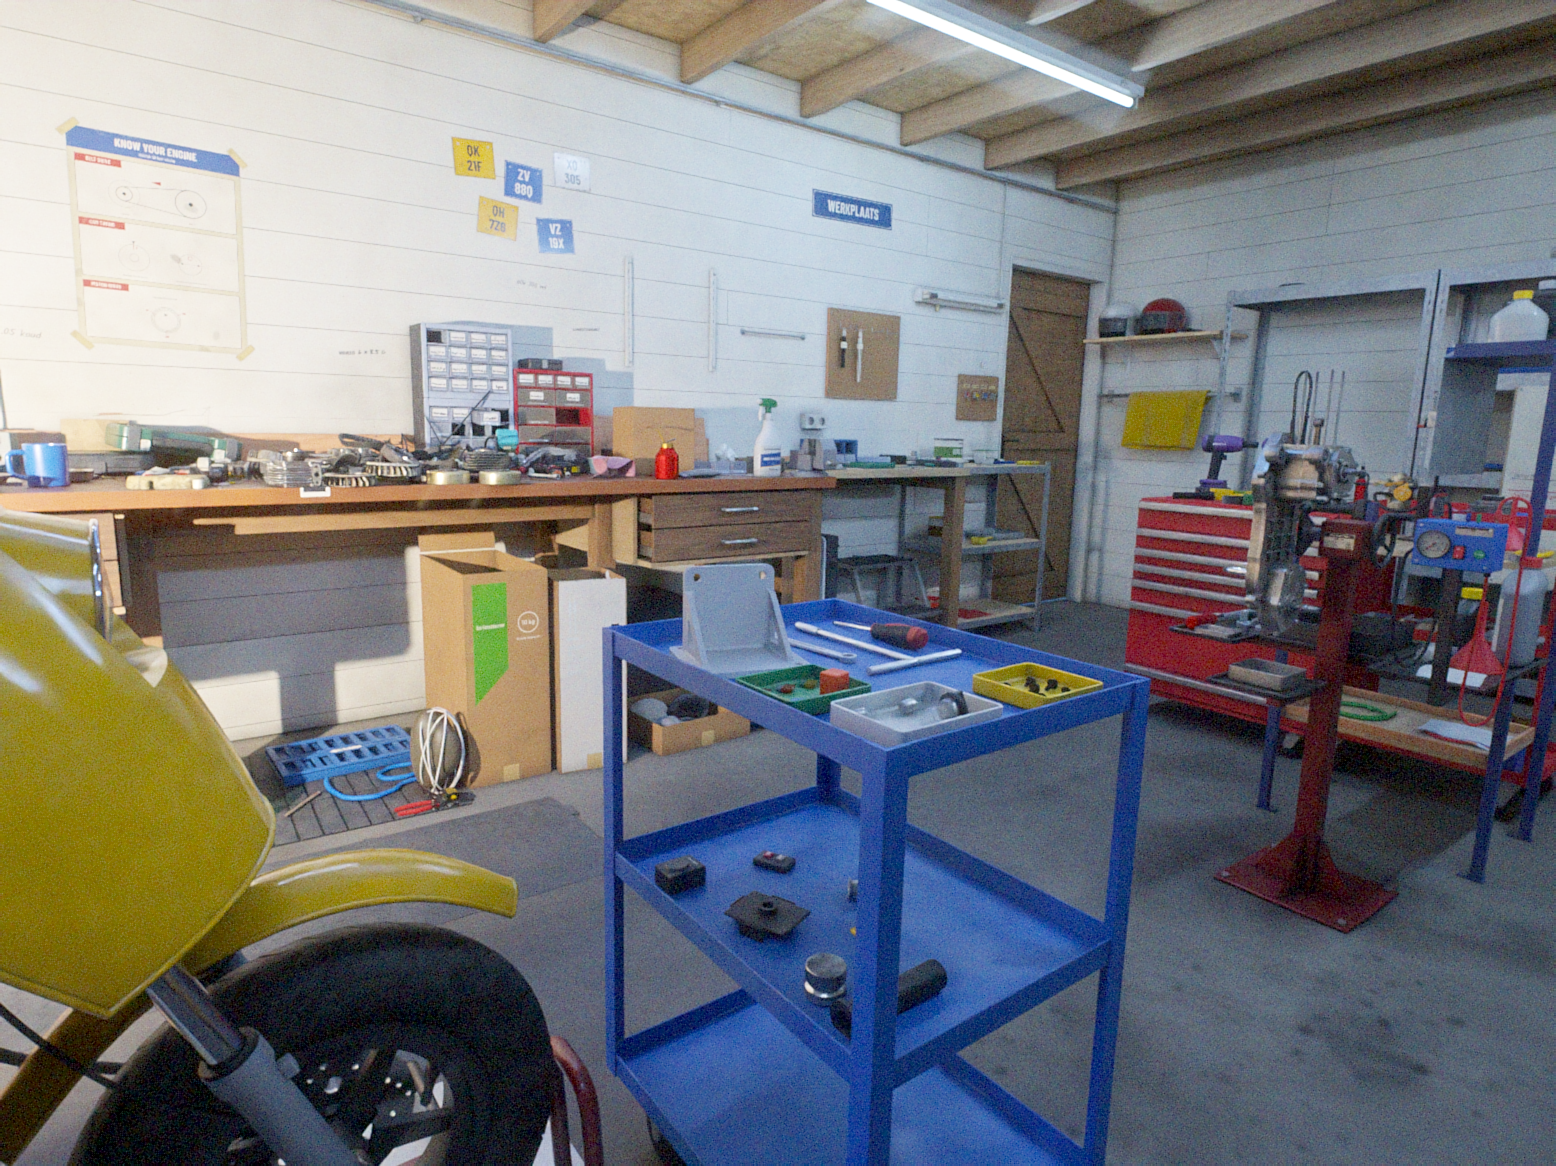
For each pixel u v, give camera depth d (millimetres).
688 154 3630
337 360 2974
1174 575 3235
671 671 1079
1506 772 2514
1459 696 1755
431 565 2772
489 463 2565
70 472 2159
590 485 2641
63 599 614
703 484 2876
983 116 3878
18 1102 679
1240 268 4820
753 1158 1161
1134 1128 1401
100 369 2607
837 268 4171
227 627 2896
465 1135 911
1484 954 1899
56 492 1912
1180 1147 1366
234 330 2788
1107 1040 1089
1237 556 3075
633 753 2936
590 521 2995
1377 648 2037
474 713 2594
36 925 551
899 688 983
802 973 1032
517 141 3219
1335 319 4472
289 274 2856
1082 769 2888
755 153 3817
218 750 698
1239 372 4868
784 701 944
